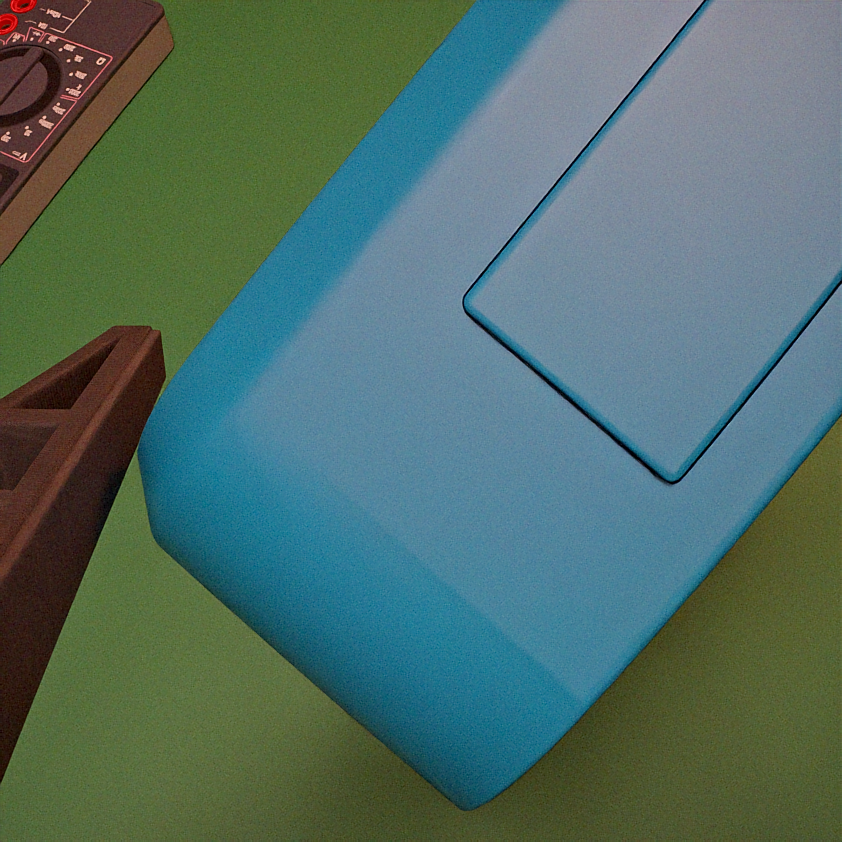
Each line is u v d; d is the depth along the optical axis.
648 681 0.403
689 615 0.411
